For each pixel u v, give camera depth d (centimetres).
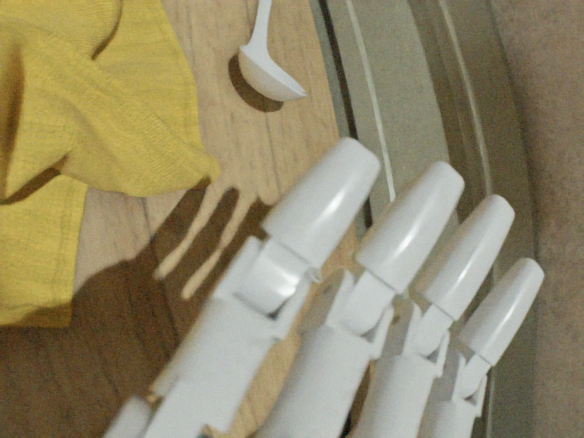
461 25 21.3
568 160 19.2
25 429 10.6
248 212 21.6
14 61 8.2
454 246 7.0
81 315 13.1
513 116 20.5
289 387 5.1
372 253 6.3
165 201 17.2
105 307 14.1
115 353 14.1
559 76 18.4
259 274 5.5
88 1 12.0
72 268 12.8
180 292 17.4
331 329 5.6
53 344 11.8
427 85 26.3
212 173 17.1
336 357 5.4
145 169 14.6
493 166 22.5
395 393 5.7
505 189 22.1
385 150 30.2
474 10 20.2
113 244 14.8
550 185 20.6
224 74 20.8
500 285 7.3
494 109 21.4
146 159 14.3
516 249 22.1
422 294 7.0
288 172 24.8
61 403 11.6
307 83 27.6
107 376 13.5
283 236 5.4
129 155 13.7
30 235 11.3
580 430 21.2
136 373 14.7
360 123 31.2
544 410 22.7
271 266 5.6
